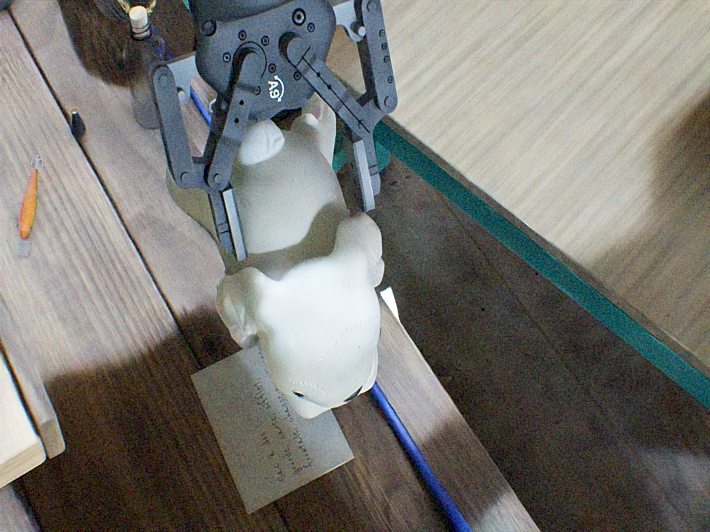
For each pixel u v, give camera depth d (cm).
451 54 147.2
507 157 137.3
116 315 102.2
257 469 93.2
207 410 96.4
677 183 134.2
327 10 69.4
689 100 141.4
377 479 92.5
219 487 92.6
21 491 93.0
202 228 107.3
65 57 120.5
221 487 92.6
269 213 72.1
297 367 69.3
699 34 147.7
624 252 129.0
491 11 151.3
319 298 69.0
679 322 123.6
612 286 126.5
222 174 69.6
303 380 69.6
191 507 91.7
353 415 95.8
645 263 128.1
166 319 101.8
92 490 92.8
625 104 141.4
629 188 134.1
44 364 99.6
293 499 91.8
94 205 109.3
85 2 125.1
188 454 94.3
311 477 92.7
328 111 82.0
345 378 70.3
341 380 70.2
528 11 151.1
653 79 143.6
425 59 146.9
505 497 91.2
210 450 94.4
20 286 104.3
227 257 74.8
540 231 131.0
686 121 139.5
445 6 152.2
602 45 147.2
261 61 68.0
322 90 69.7
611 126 139.5
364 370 71.7
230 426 95.5
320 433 94.9
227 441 94.7
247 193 72.7
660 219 131.4
